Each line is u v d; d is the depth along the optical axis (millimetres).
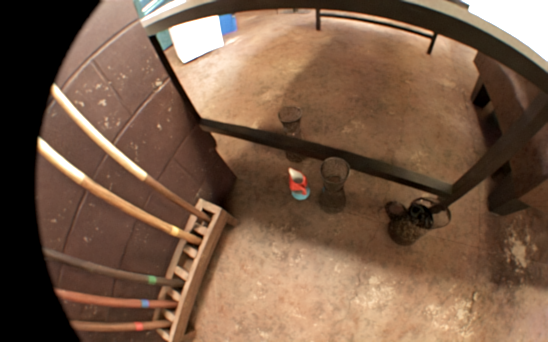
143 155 399
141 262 433
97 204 270
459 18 202
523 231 796
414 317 655
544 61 165
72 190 192
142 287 431
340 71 1360
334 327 648
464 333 595
